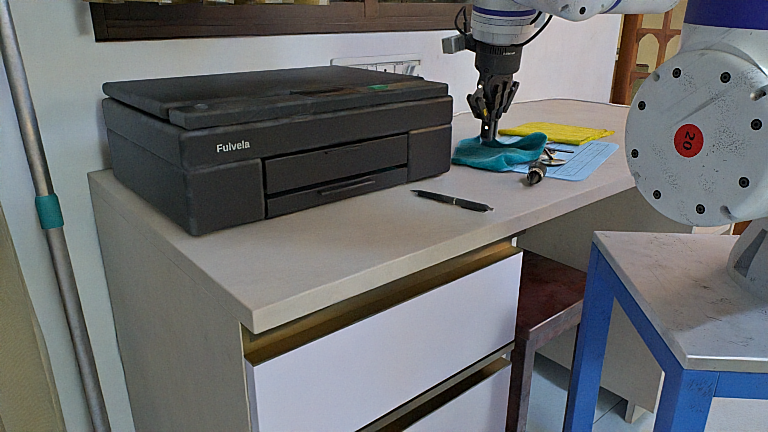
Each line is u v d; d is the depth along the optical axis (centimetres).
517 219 72.4
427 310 67.3
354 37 118.5
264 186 70.3
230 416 60.6
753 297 63.4
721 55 45.6
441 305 68.8
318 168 72.0
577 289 116.3
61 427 82.6
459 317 72.0
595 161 96.8
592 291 82.2
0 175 83.9
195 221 63.0
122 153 78.2
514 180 86.9
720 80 45.8
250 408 55.6
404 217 71.4
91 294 97.3
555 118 135.9
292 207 71.1
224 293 53.6
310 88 75.2
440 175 89.3
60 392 98.4
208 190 63.0
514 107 150.7
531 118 135.8
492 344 79.0
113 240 85.9
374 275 58.0
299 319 54.4
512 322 81.0
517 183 85.4
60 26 83.7
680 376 53.9
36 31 81.9
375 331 62.2
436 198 76.9
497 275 75.1
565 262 145.9
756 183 44.1
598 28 177.9
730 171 46.0
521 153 95.6
